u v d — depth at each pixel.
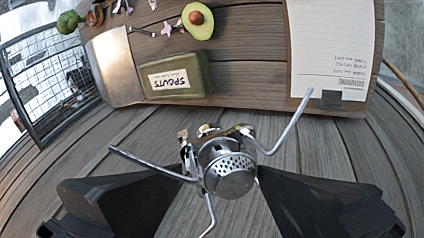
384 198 0.132
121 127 0.471
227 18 0.285
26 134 0.647
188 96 0.374
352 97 0.267
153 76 0.375
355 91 0.256
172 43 0.363
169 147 0.356
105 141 0.411
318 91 0.300
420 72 0.391
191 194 0.242
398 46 0.455
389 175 0.160
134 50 0.414
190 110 0.499
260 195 0.223
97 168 0.311
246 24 0.280
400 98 0.332
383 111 0.329
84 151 0.376
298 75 0.299
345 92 0.270
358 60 0.216
